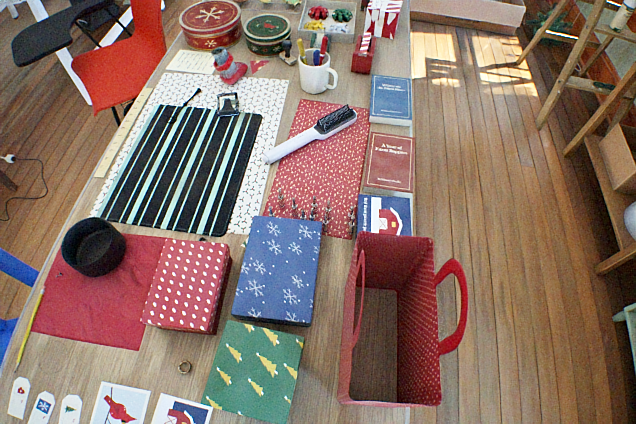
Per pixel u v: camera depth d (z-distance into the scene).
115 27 2.004
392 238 0.474
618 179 1.480
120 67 1.458
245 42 1.060
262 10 1.128
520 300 1.408
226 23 0.988
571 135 1.929
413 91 2.063
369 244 0.497
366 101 0.932
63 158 1.733
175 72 0.979
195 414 0.538
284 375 0.497
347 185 0.785
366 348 0.604
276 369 0.501
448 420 1.171
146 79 1.415
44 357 0.567
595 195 1.707
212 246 0.622
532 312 1.381
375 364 0.590
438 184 1.707
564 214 1.638
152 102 0.911
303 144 0.825
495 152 1.831
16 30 2.439
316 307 0.639
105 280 0.650
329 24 1.119
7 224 1.516
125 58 1.494
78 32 2.366
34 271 0.960
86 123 1.867
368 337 0.614
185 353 0.589
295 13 1.124
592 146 1.648
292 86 0.955
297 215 0.730
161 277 0.588
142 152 0.815
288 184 0.782
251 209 0.745
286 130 0.868
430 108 1.990
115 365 0.571
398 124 0.886
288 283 0.605
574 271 1.480
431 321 0.429
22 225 1.517
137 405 0.539
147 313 0.555
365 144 0.851
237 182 0.777
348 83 0.968
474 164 1.782
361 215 0.698
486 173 1.754
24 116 1.899
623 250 1.318
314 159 0.822
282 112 0.901
